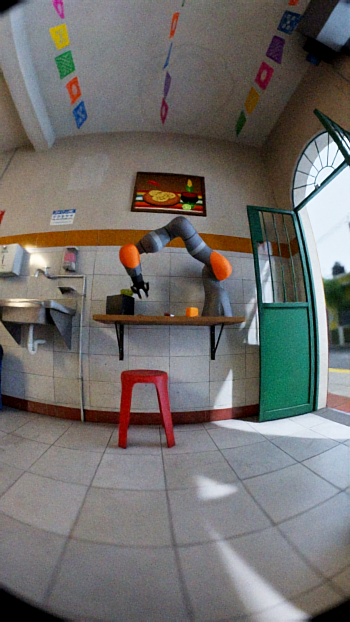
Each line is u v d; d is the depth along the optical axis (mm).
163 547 313
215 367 1557
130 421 1384
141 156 1848
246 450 961
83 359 1420
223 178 1932
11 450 653
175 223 1309
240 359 1598
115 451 943
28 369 1323
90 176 1721
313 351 1453
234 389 1545
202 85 1334
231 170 1976
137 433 1225
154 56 972
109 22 488
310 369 1432
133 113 1662
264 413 1358
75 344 1431
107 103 1467
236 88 1334
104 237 1619
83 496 510
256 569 190
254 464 802
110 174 1754
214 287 1466
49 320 1177
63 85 1077
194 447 1047
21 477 485
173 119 1792
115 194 1718
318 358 1459
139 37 730
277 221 1927
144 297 1578
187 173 1877
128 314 1361
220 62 1038
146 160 1845
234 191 1916
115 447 991
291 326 1499
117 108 1560
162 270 1638
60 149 1745
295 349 1466
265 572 169
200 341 1579
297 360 1450
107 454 896
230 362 1582
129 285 1577
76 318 1468
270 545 276
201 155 1962
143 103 1542
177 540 348
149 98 1483
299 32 447
